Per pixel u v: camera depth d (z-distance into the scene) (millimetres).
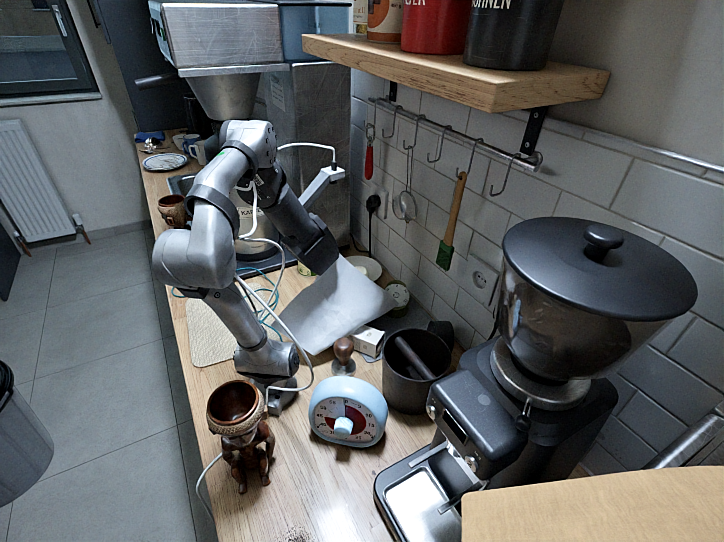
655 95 437
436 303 954
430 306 983
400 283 982
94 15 2227
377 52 564
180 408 1754
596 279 317
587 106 507
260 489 633
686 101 414
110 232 2927
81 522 1373
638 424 561
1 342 2052
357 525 593
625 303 297
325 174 728
